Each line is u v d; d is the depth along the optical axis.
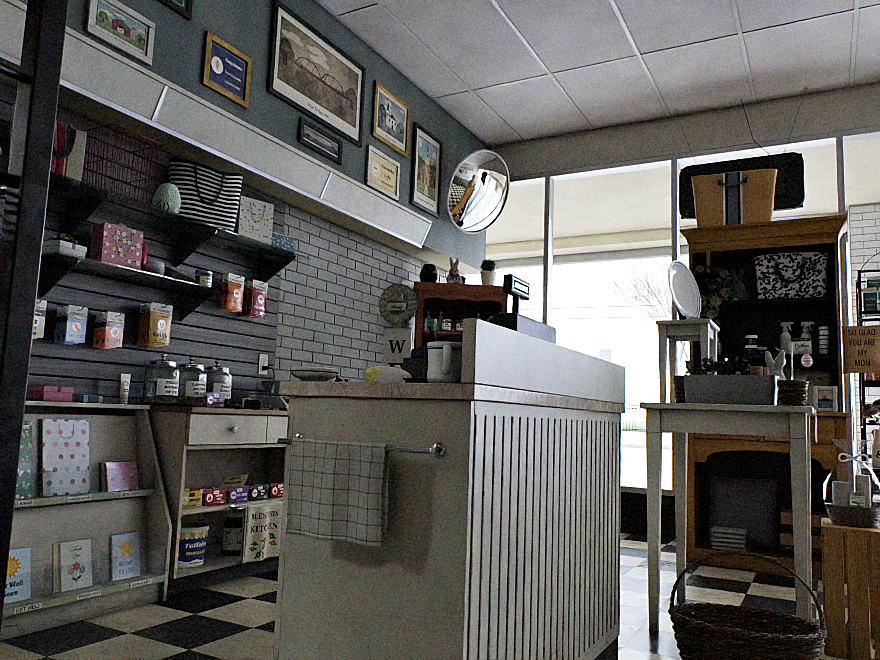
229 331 3.829
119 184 3.248
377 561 1.513
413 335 5.565
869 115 4.843
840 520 2.661
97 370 3.127
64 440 2.832
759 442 4.113
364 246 4.998
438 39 4.507
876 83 4.847
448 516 1.445
